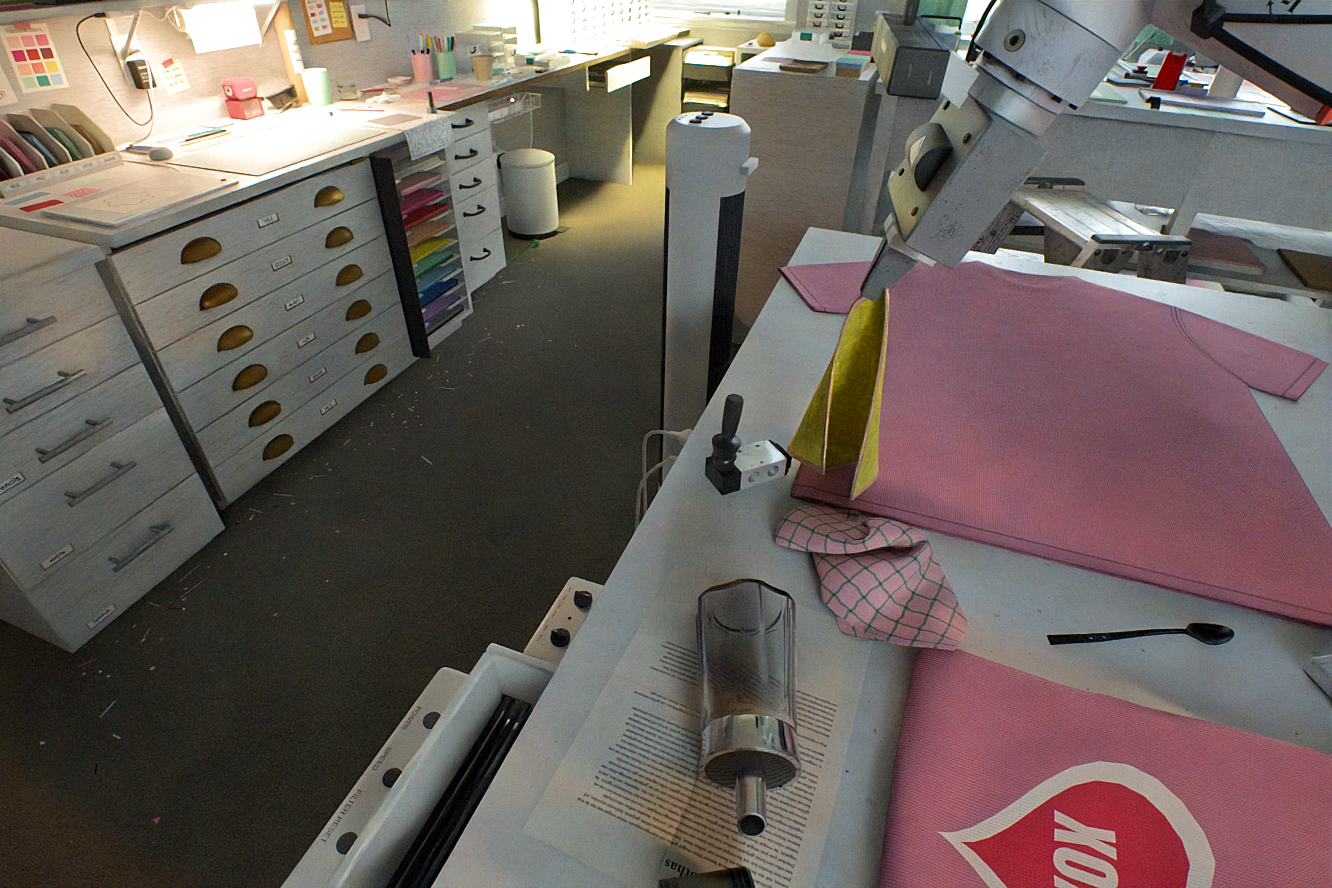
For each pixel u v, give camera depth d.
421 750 0.692
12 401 1.129
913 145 0.463
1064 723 0.448
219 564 1.608
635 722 0.460
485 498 1.820
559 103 3.867
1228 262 1.928
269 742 1.262
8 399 1.133
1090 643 0.521
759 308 2.420
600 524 1.753
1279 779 0.420
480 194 2.632
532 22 3.431
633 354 2.449
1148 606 0.551
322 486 1.841
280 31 2.078
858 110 1.955
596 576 1.613
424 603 1.535
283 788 1.194
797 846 0.399
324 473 1.885
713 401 0.777
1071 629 0.531
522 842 0.398
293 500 1.794
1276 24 0.312
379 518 1.749
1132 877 0.378
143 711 1.301
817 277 1.051
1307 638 0.527
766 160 2.124
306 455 1.946
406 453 1.965
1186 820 0.399
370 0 2.443
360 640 1.450
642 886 0.380
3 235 1.246
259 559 1.625
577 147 4.026
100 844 1.106
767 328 0.922
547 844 0.397
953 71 0.417
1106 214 1.510
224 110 2.026
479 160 2.576
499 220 2.798
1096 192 1.895
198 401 1.550
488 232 2.743
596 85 3.271
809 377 0.824
